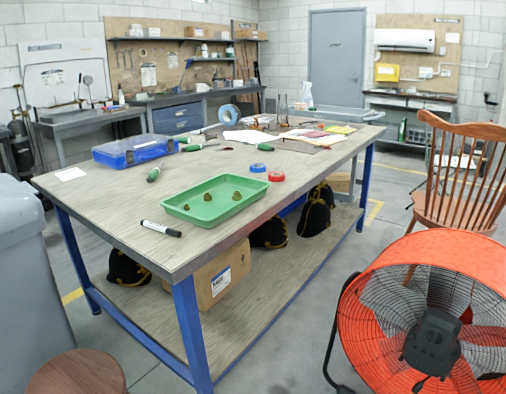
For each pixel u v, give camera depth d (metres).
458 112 3.589
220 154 1.367
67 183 1.082
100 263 1.892
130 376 1.135
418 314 0.796
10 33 2.156
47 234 2.229
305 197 2.215
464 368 0.758
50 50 2.480
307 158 1.282
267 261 1.577
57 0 2.398
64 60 2.611
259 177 1.083
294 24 4.576
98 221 0.797
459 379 0.796
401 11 3.567
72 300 1.552
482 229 1.303
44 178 1.148
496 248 0.700
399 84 3.908
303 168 1.163
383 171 3.417
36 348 0.847
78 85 2.812
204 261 0.674
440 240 0.778
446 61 3.417
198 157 1.333
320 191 1.987
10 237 0.715
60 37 2.543
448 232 0.809
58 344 0.919
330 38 4.333
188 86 4.032
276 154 1.346
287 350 1.273
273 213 0.886
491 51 3.064
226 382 1.127
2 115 2.292
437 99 3.295
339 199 2.412
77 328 1.364
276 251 1.660
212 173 1.134
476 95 3.370
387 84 4.011
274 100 5.161
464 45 3.247
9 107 2.327
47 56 2.474
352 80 4.373
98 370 0.715
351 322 1.040
